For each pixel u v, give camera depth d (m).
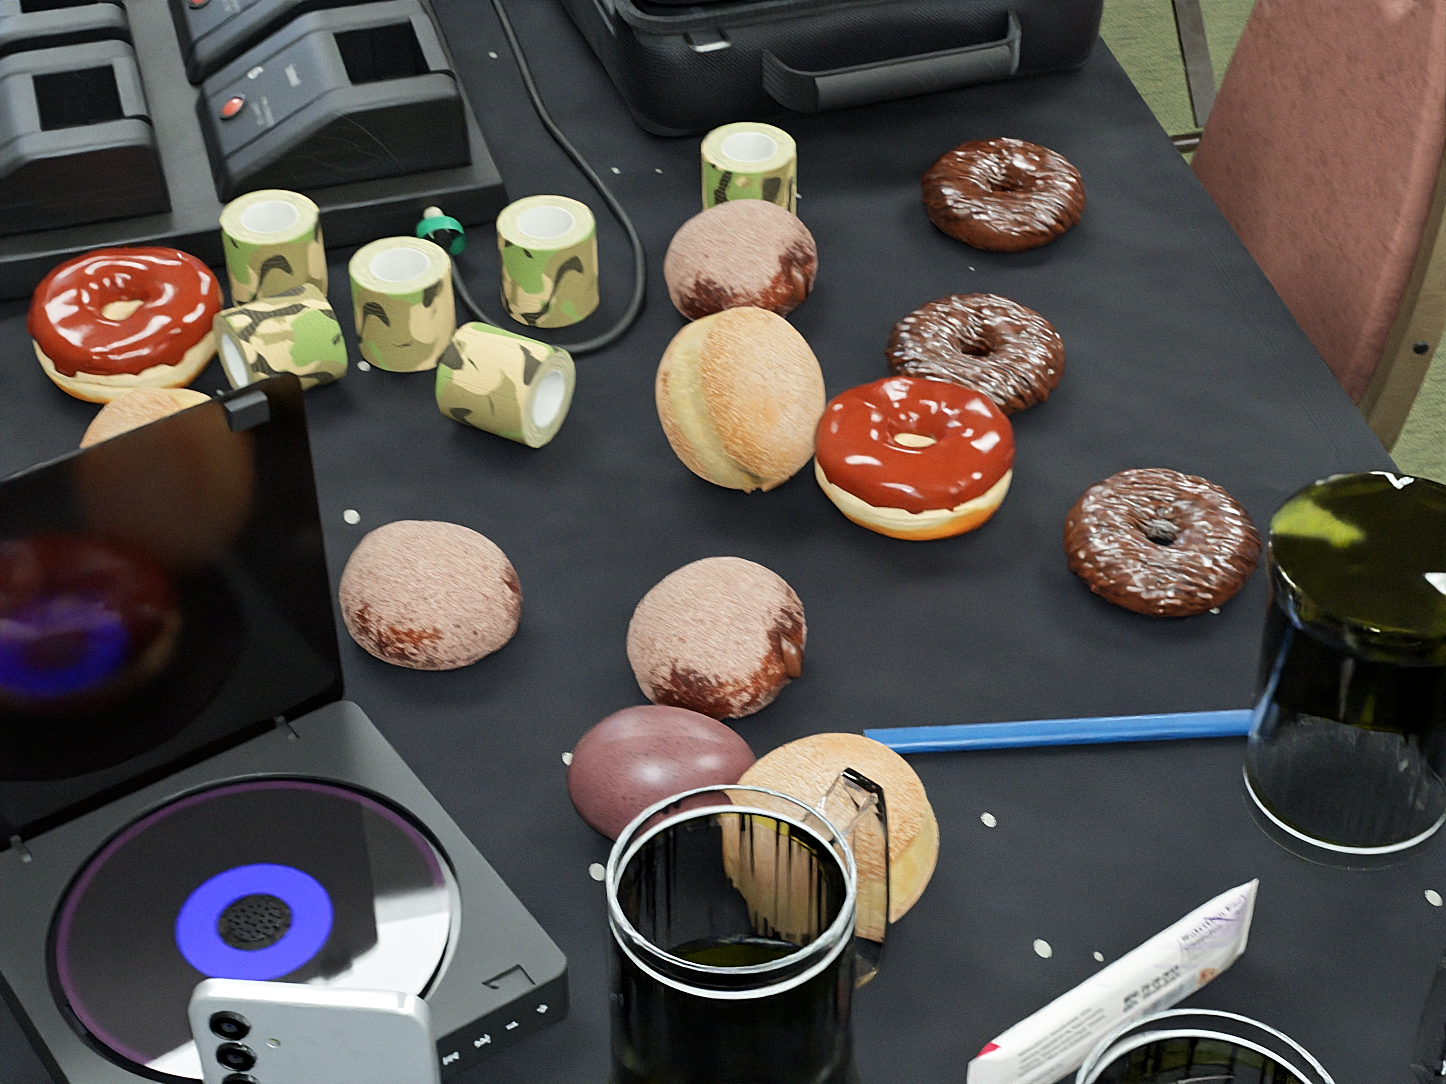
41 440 1.305
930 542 1.243
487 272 1.414
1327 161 1.459
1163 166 1.486
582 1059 1.013
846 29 1.481
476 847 1.097
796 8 1.461
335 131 1.398
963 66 1.465
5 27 1.457
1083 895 1.075
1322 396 1.324
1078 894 1.076
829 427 1.243
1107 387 1.334
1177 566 1.188
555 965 1.012
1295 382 1.334
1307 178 1.486
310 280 1.374
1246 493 1.270
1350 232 1.408
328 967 1.012
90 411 1.323
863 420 1.243
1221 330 1.370
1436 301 1.334
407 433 1.308
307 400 1.329
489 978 1.008
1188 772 1.128
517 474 1.283
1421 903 1.071
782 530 1.250
